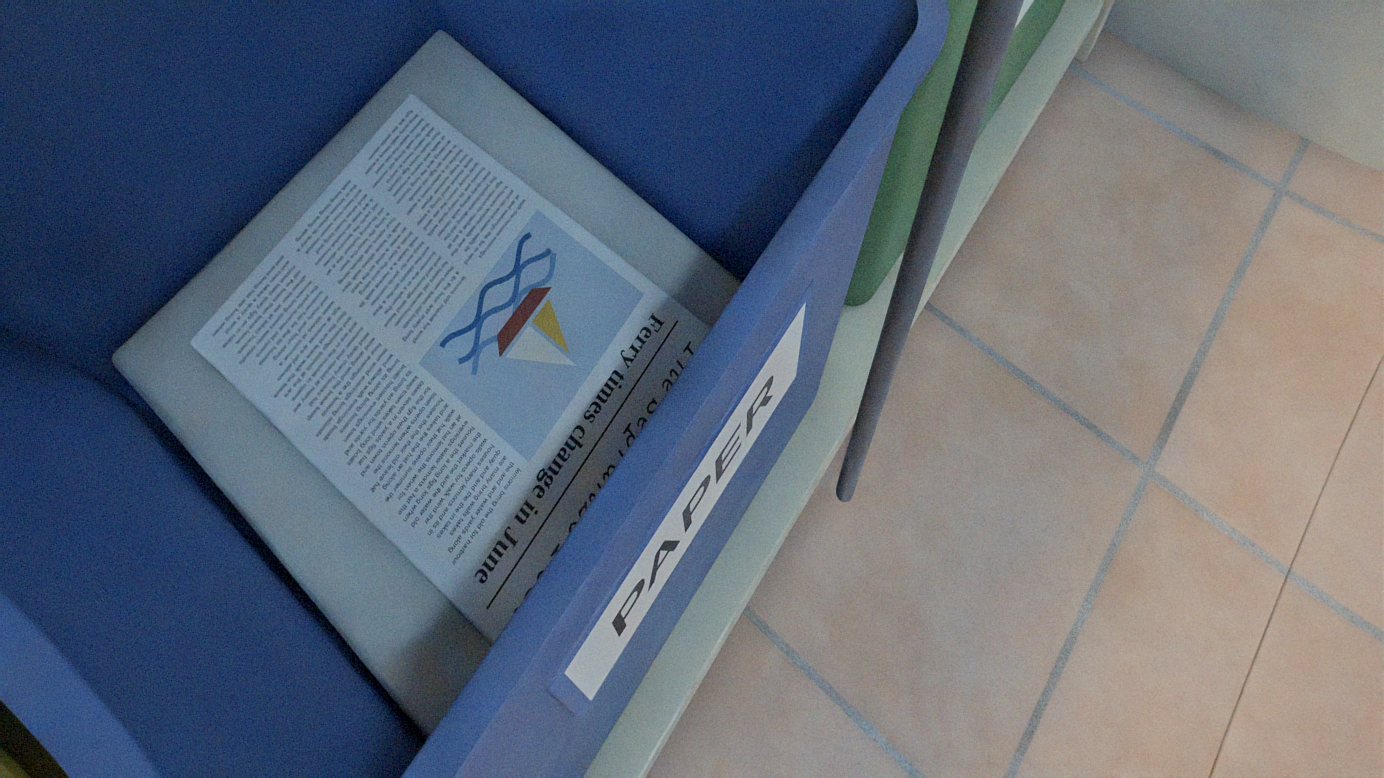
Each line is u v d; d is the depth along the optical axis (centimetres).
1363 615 54.5
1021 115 62.4
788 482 52.5
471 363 49.0
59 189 45.6
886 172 43.9
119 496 36.3
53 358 47.0
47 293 47.4
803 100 38.8
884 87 29.2
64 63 43.4
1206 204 66.1
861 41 34.2
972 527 57.2
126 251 49.6
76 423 40.2
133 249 49.9
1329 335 61.6
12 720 26.1
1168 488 57.8
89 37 43.7
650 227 53.2
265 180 54.9
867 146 28.3
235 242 53.6
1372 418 59.3
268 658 34.7
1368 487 57.5
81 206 46.7
